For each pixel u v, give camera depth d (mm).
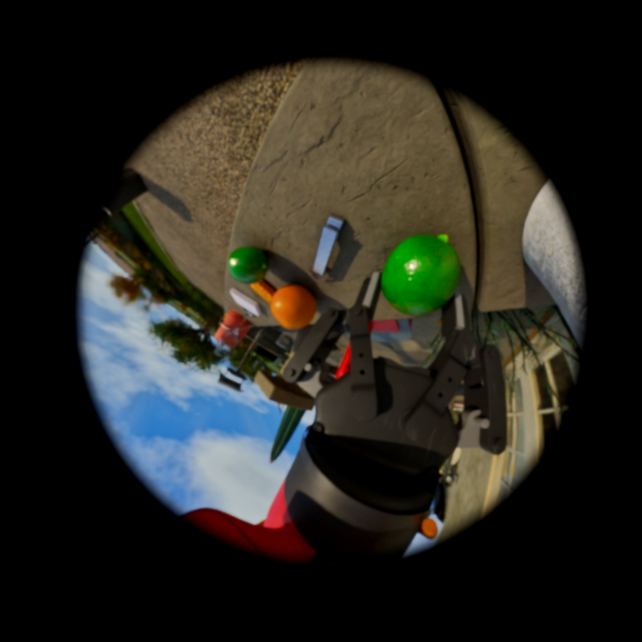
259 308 401
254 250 145
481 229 59
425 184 53
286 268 183
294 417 1658
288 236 133
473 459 855
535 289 50
